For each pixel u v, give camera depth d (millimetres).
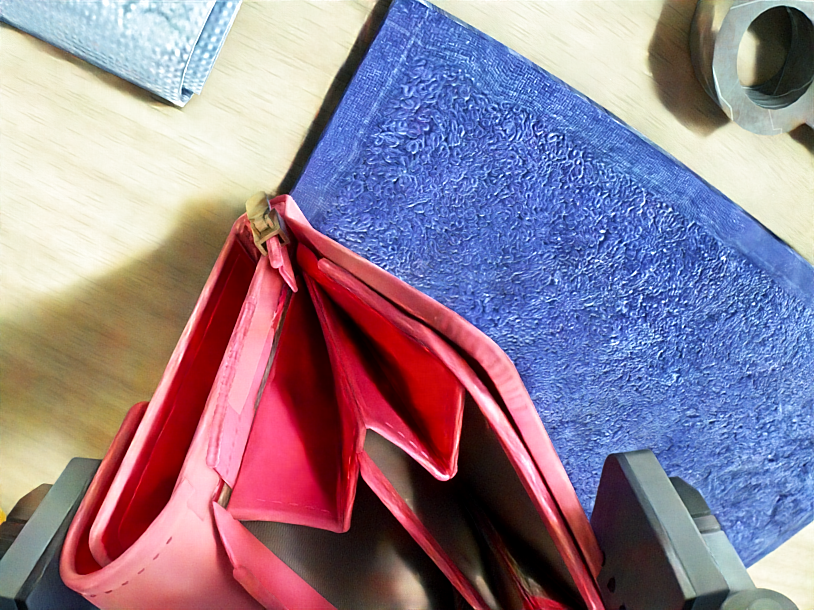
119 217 154
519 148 121
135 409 104
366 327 104
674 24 105
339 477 98
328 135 128
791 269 119
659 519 73
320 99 129
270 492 91
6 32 134
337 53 124
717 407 143
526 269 134
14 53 137
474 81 116
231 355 101
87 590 76
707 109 112
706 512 76
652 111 115
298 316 121
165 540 79
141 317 169
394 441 85
